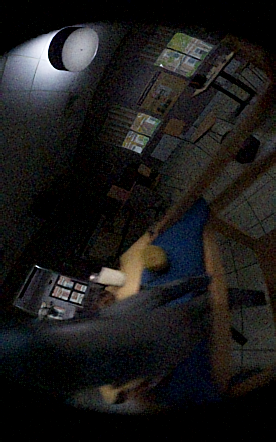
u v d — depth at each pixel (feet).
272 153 0.564
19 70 2.646
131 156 14.624
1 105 3.477
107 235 16.908
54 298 22.296
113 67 7.368
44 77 4.118
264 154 0.618
